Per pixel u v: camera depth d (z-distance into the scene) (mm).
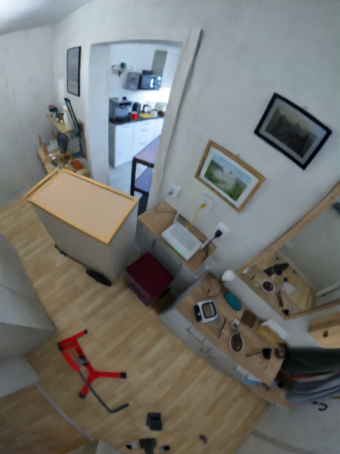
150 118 2582
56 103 1582
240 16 226
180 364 1391
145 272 1272
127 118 2284
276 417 826
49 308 1411
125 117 2364
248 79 386
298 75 269
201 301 972
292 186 491
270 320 862
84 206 1094
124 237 1282
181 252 842
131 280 1384
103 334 1426
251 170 564
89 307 1555
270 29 211
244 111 470
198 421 968
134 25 442
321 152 357
